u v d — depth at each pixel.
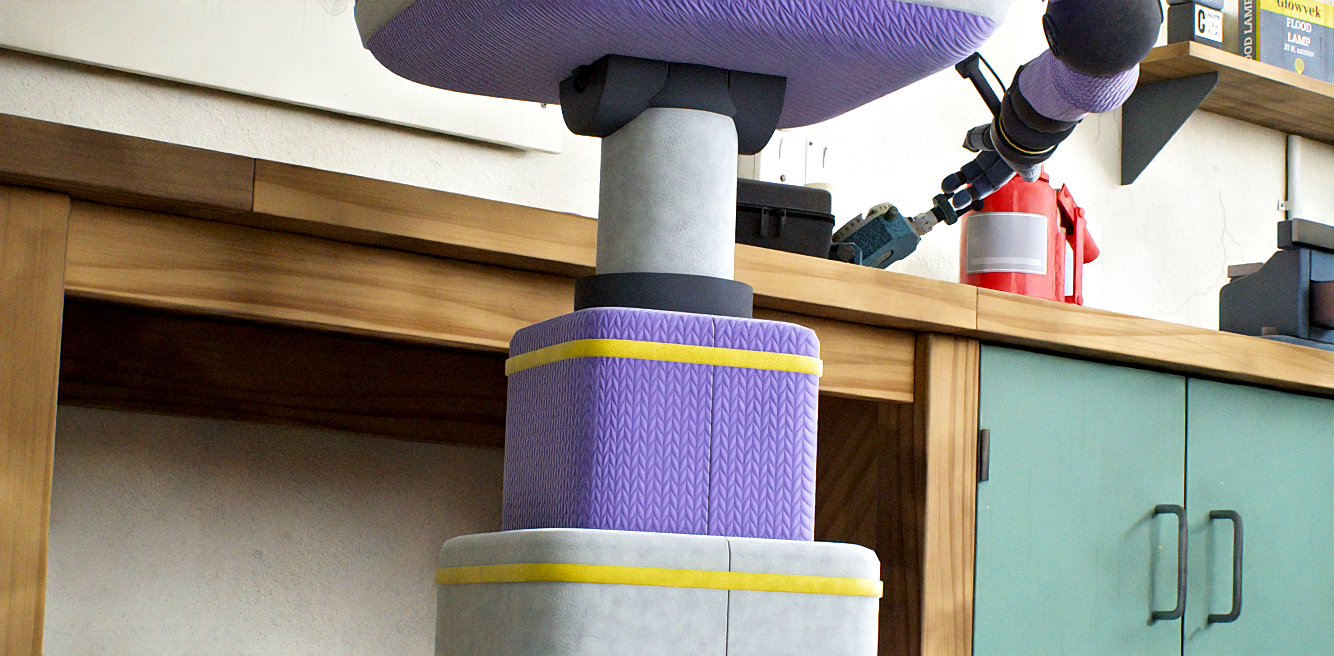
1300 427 2.891
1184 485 2.751
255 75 2.703
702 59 1.861
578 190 3.022
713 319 1.818
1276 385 2.857
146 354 2.578
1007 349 2.575
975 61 2.421
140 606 2.609
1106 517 2.658
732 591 1.757
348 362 2.736
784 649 1.768
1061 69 2.135
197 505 2.661
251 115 2.736
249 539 2.699
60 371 2.514
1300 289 2.918
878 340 2.485
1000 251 2.669
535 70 1.906
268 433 2.723
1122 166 3.671
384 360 2.766
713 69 1.879
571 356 1.800
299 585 2.735
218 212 1.975
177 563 2.641
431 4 1.827
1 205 1.873
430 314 2.143
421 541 2.842
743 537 1.806
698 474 1.798
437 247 2.107
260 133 2.742
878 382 2.481
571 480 1.787
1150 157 3.635
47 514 1.880
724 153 1.887
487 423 2.850
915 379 2.514
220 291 2.013
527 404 1.873
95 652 2.572
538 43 1.831
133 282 1.963
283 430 2.736
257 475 2.711
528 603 1.736
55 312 1.896
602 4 1.752
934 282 2.454
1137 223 3.692
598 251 1.895
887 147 3.366
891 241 2.553
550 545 1.728
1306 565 2.881
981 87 2.431
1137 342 2.647
